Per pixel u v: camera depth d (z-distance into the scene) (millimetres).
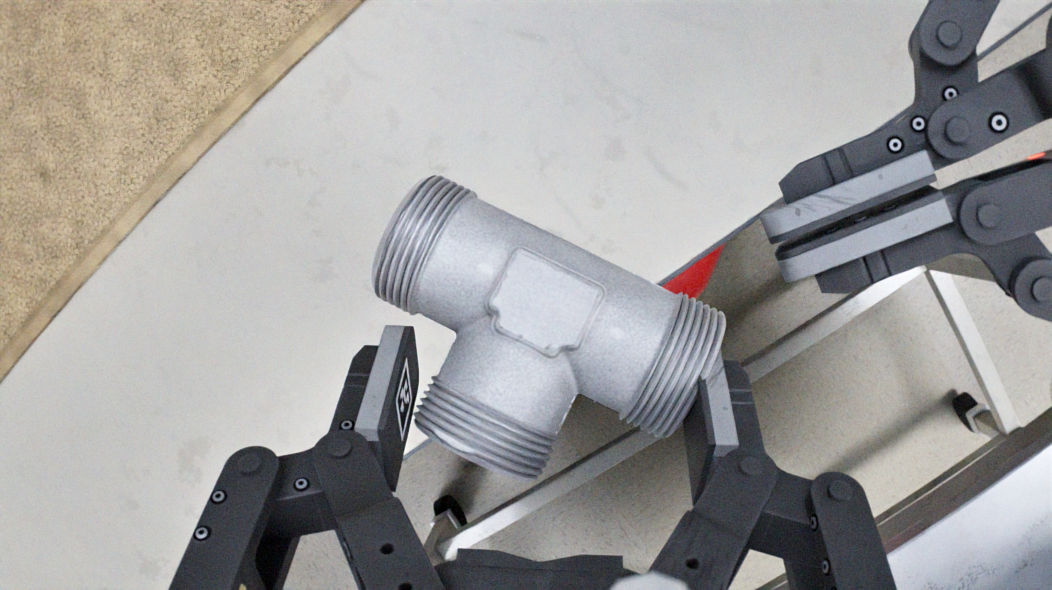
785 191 157
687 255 348
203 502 379
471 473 1302
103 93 355
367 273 359
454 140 350
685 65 339
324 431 369
